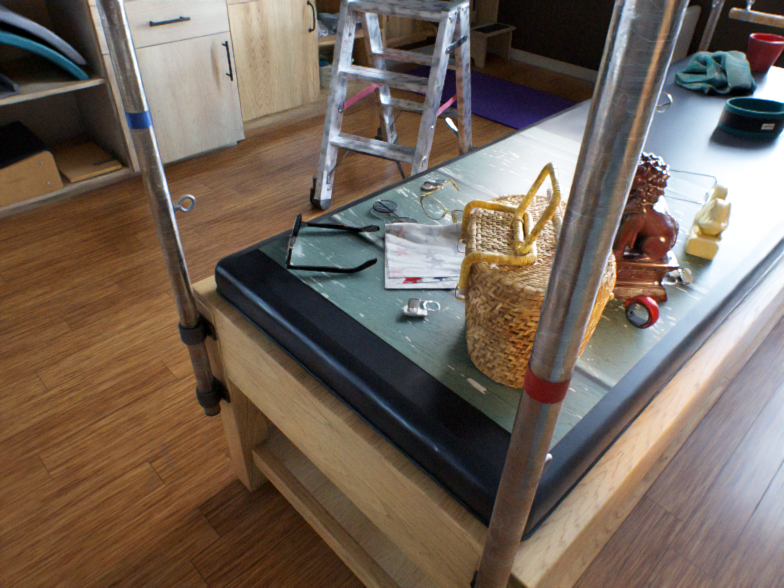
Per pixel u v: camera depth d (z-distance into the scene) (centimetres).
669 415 82.6
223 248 216.6
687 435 135.0
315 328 85.6
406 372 78.9
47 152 225.4
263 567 122.7
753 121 143.5
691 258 102.4
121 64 74.1
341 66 218.6
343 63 219.3
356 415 81.2
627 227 85.1
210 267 206.9
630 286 91.9
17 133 235.9
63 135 268.5
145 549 125.1
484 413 73.4
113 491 135.9
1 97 208.0
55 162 249.2
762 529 132.4
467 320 76.8
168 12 230.8
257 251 100.9
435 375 78.5
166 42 235.7
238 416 119.2
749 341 118.7
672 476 142.9
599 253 34.2
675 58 316.1
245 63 277.6
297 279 94.8
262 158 277.7
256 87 287.8
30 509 131.8
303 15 287.7
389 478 77.2
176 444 146.7
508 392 76.4
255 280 94.4
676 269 88.8
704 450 149.3
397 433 74.8
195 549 125.4
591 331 73.0
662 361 82.4
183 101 252.2
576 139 142.7
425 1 213.2
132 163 249.0
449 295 92.3
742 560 126.5
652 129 149.0
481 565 60.0
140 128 79.4
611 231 33.4
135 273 203.0
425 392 76.1
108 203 240.6
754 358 176.8
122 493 135.5
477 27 396.5
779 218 114.3
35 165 224.6
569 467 68.4
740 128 145.6
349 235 105.5
